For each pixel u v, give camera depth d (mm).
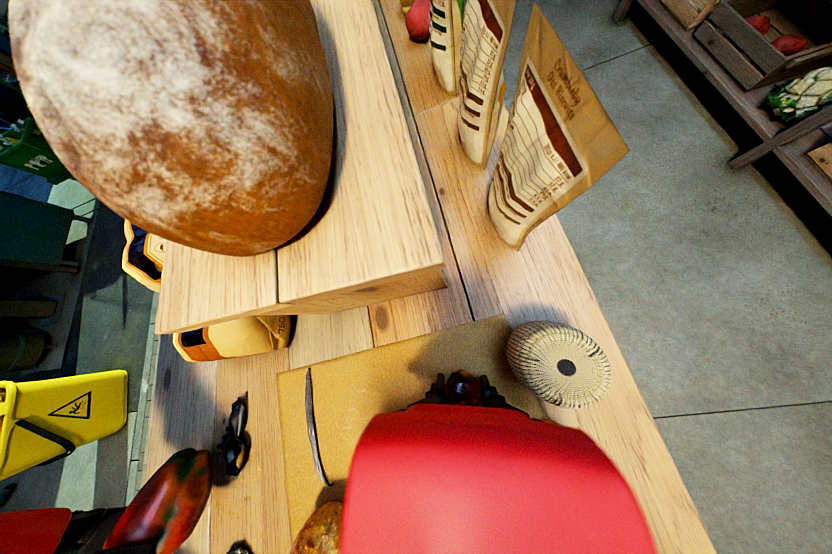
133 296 1685
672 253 893
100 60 64
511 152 180
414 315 290
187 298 142
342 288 118
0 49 1720
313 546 204
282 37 92
